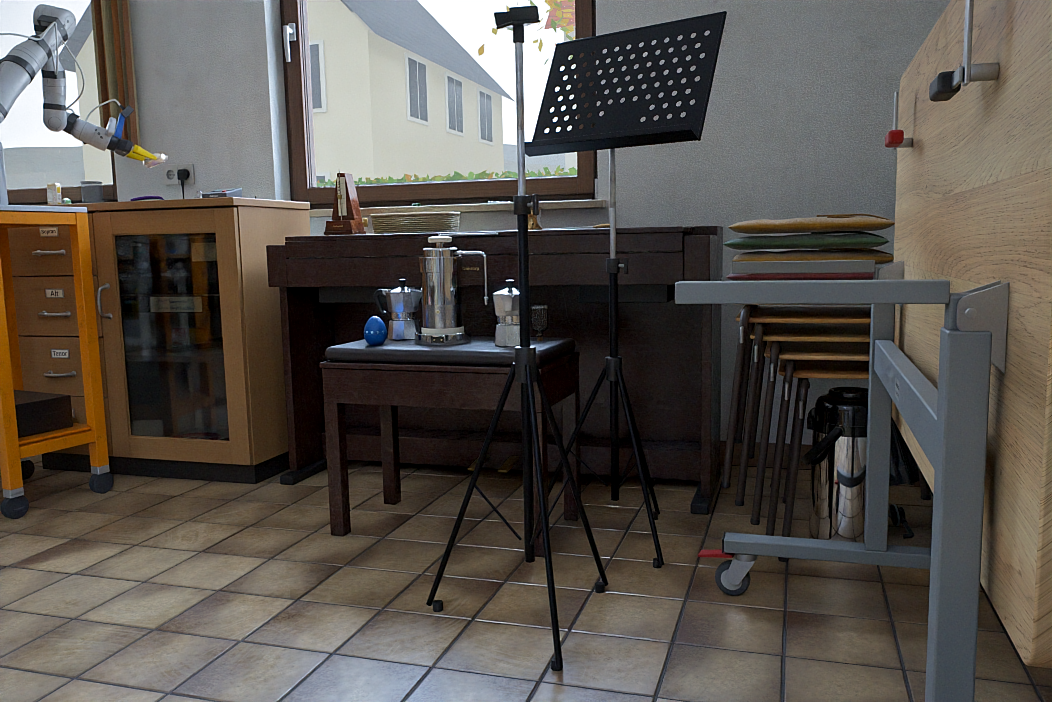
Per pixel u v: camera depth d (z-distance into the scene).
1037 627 0.726
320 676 1.535
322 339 2.975
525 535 1.714
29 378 2.971
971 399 0.851
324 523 2.390
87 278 2.643
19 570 2.083
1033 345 0.744
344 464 2.270
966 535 0.868
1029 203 0.765
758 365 2.002
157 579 2.006
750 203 2.787
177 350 2.915
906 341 1.588
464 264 2.506
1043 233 0.720
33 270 2.904
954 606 0.881
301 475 2.824
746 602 1.811
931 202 1.324
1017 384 0.794
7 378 2.437
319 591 1.917
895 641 1.627
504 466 2.683
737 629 1.687
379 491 2.692
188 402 3.251
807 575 1.952
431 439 2.856
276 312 2.870
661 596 1.851
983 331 0.842
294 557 2.131
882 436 1.695
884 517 1.714
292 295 2.793
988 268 0.923
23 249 2.905
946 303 0.855
